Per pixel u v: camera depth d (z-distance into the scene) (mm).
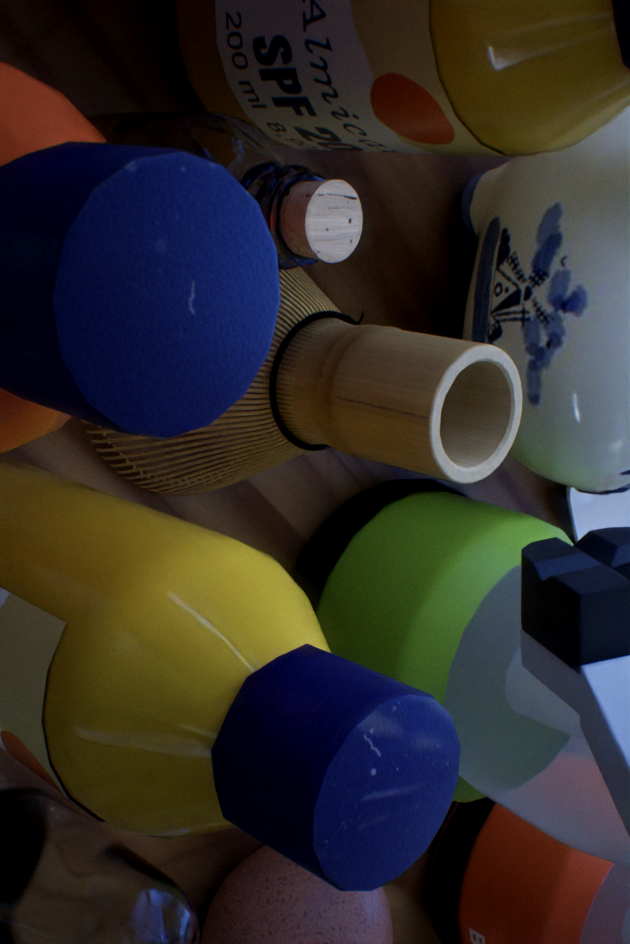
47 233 147
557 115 258
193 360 161
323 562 385
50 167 158
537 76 250
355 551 383
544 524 382
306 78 287
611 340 345
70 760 232
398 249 392
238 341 165
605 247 341
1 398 180
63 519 258
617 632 138
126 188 149
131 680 224
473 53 251
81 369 151
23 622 242
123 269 151
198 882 404
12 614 245
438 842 483
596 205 341
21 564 252
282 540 391
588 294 344
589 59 246
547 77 250
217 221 158
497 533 368
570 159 352
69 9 301
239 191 159
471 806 474
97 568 238
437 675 355
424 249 400
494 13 245
